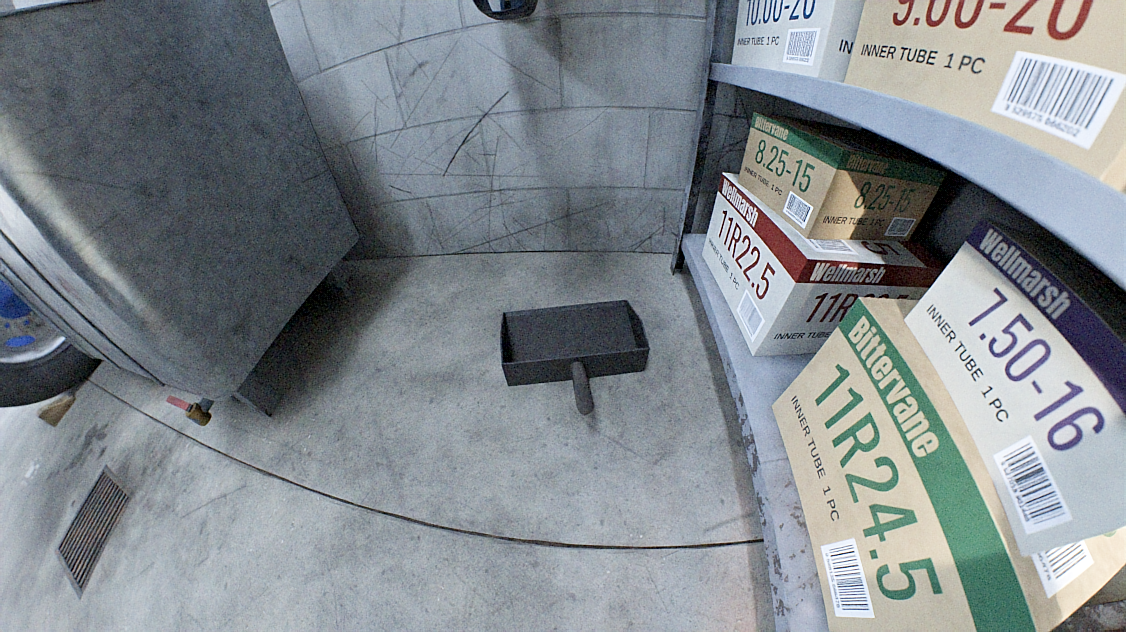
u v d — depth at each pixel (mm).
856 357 235
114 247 218
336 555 378
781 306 375
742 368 443
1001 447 95
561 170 732
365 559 378
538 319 720
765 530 295
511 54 539
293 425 554
